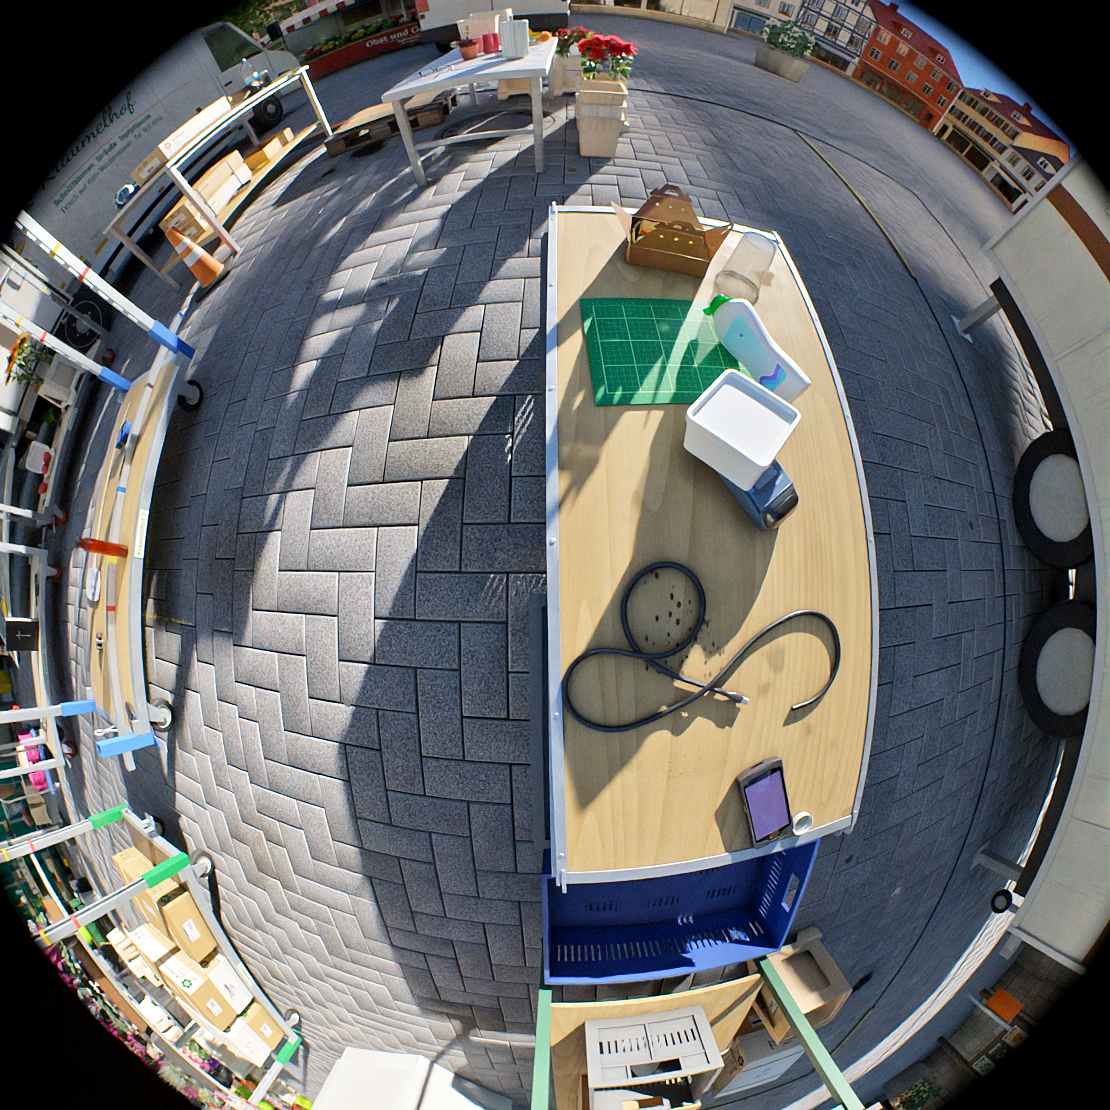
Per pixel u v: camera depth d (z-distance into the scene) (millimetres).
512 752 779
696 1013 436
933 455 884
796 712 470
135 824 489
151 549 806
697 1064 270
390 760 770
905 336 943
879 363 915
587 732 465
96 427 866
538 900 732
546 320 564
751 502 452
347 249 935
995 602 836
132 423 614
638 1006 466
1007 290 553
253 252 960
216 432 853
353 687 785
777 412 405
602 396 509
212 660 779
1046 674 631
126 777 686
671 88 1231
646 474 501
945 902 681
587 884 731
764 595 487
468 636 805
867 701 472
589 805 454
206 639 785
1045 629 668
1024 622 830
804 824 445
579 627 479
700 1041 341
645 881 733
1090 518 408
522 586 817
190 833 690
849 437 517
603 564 488
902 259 1008
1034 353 551
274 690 782
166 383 661
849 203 1064
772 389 471
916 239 1083
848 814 450
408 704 785
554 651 473
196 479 834
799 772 460
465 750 778
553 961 576
